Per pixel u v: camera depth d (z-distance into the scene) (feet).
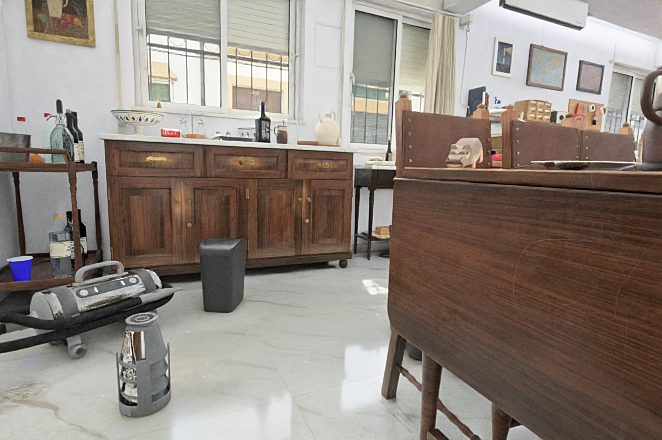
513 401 1.826
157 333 3.619
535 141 4.059
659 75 1.434
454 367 2.200
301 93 9.616
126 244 6.866
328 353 4.845
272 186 7.864
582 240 1.498
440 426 3.524
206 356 4.674
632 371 1.350
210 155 7.243
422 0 10.530
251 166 7.623
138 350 3.481
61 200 7.598
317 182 8.291
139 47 8.077
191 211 7.244
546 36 12.817
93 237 7.934
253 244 7.870
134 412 3.499
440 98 10.907
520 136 3.953
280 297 6.860
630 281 1.347
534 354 1.713
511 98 12.539
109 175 6.624
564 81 13.419
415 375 4.388
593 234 1.459
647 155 1.544
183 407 3.683
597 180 1.514
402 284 2.664
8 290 5.423
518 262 1.775
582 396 1.518
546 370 1.660
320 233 8.510
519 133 3.947
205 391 3.954
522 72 12.581
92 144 7.685
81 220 7.797
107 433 3.300
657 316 1.276
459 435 3.412
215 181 7.354
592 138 4.610
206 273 5.936
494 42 11.831
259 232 7.910
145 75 8.200
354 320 5.924
